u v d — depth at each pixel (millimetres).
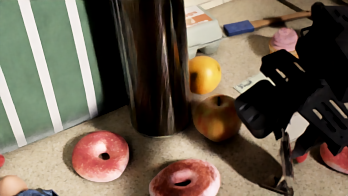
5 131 725
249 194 563
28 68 686
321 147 573
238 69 799
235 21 939
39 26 663
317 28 412
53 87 717
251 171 596
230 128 630
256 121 428
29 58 679
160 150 678
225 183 591
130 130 732
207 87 731
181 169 604
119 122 754
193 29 820
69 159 706
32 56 680
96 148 685
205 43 831
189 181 612
